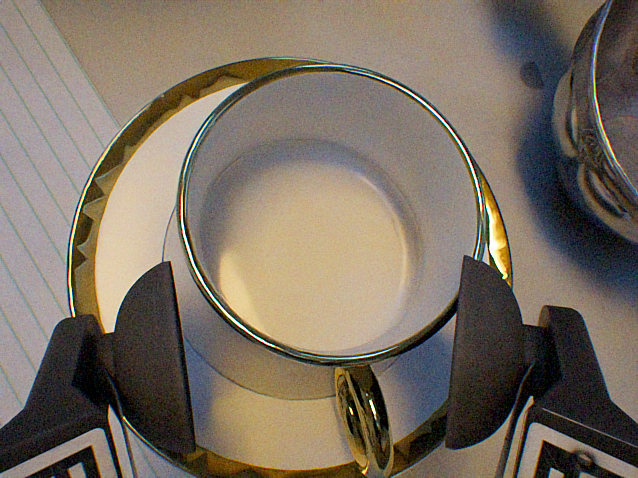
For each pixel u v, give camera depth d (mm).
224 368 140
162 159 153
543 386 92
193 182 96
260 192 153
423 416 146
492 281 93
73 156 172
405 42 202
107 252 144
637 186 191
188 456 133
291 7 198
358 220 156
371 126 122
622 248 195
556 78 209
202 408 138
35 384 77
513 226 191
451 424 86
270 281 147
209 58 188
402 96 106
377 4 205
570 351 81
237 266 147
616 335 186
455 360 84
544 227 192
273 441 139
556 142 166
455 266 105
